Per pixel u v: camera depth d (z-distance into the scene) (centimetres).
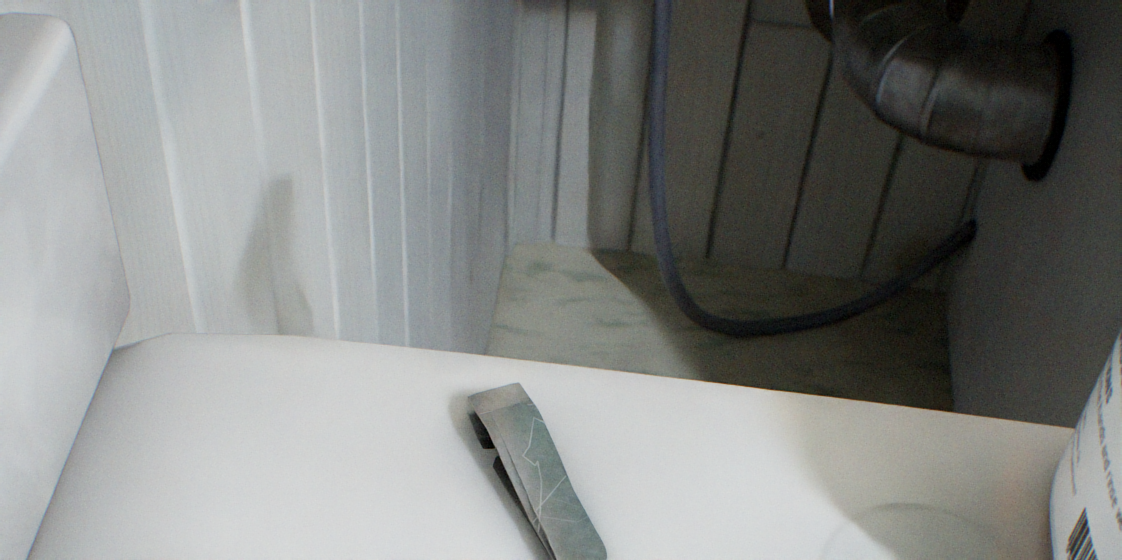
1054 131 115.8
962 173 145.4
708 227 154.9
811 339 152.1
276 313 58.2
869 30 120.1
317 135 59.9
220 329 49.4
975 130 117.8
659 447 32.6
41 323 28.6
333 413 32.7
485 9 111.7
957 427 33.4
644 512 31.5
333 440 32.2
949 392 148.7
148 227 40.5
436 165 96.0
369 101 70.4
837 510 31.8
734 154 147.0
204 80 43.8
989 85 115.8
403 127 81.1
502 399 32.1
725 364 149.2
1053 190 116.6
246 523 30.7
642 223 155.4
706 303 154.4
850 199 149.7
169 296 43.3
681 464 32.3
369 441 32.3
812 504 31.8
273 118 52.5
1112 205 101.3
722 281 156.6
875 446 32.9
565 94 143.8
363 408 32.8
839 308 152.1
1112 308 99.2
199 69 43.1
